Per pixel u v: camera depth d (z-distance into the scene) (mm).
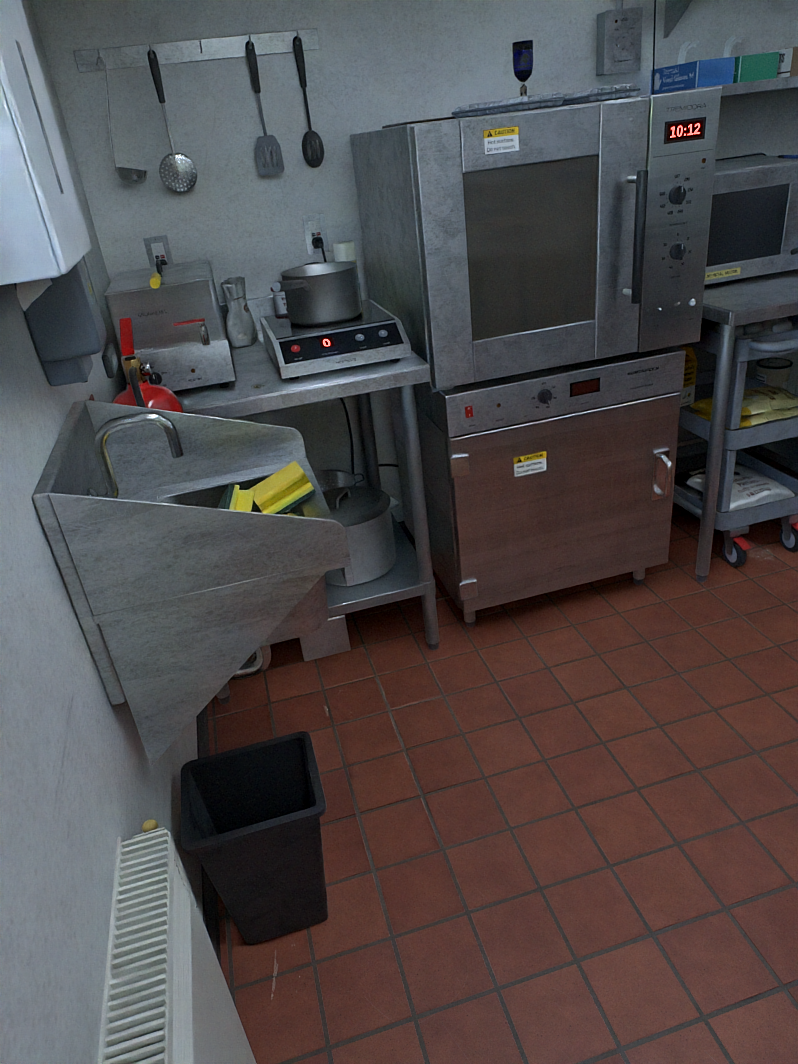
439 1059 1260
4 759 672
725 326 2022
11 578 796
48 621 890
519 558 2175
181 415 1352
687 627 2224
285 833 1326
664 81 2256
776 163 2102
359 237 2332
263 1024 1343
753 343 2098
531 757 1836
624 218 1789
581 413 2015
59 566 975
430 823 1694
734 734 1831
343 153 2215
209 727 2062
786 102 2502
